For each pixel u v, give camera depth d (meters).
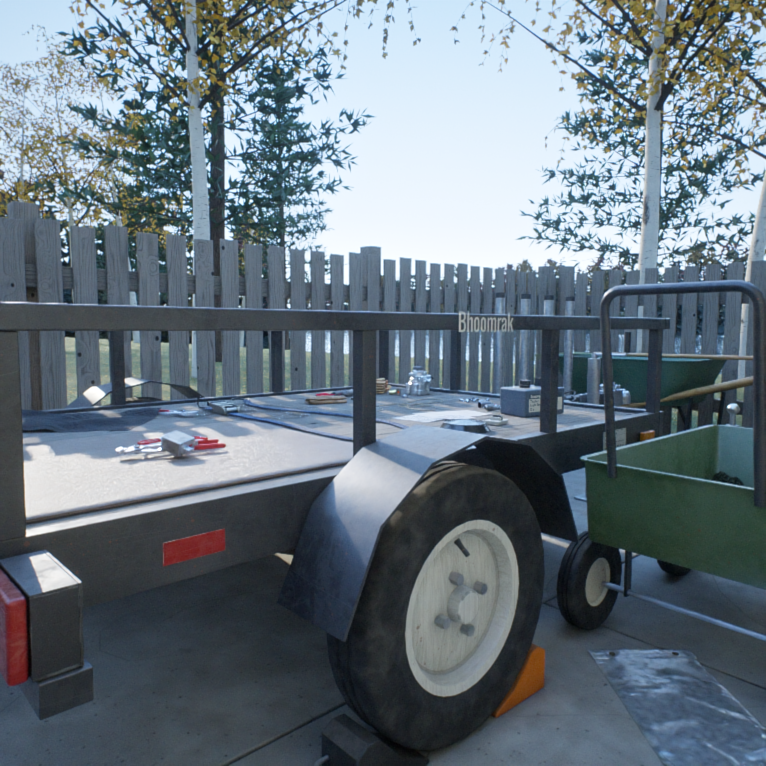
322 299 3.347
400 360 3.761
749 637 1.637
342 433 1.649
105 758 1.173
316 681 1.416
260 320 1.017
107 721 1.279
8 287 2.380
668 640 1.614
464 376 4.161
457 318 1.336
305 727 1.257
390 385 2.754
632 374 3.647
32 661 0.689
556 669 1.472
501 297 3.107
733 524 1.292
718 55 7.870
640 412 2.065
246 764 1.154
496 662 1.270
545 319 1.553
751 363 3.877
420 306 3.842
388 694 1.062
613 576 1.705
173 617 1.721
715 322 4.013
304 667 1.473
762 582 1.265
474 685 1.228
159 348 2.776
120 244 2.637
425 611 1.160
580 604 1.596
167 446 1.316
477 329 1.381
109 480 1.134
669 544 1.393
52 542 0.839
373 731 1.245
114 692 1.377
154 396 2.776
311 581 1.037
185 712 1.306
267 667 1.473
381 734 1.195
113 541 0.891
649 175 8.279
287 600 1.059
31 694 0.715
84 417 1.879
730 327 3.951
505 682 1.285
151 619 1.710
